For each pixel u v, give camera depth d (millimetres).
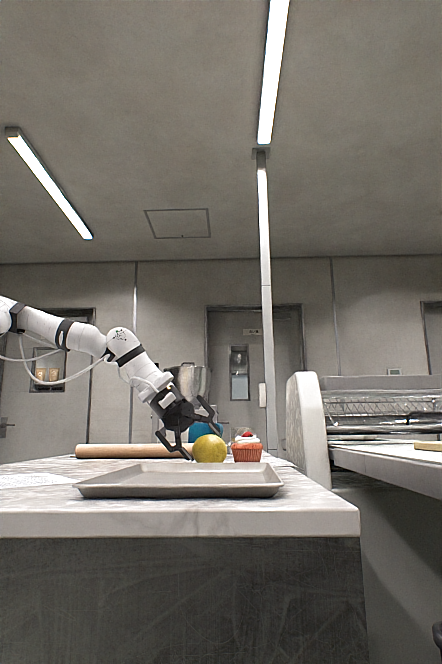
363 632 433
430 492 649
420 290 3841
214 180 2721
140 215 3151
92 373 3755
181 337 3806
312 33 1719
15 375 3897
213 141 2354
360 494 1247
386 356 3711
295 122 2215
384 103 2093
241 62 1851
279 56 1763
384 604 1179
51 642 439
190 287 3913
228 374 3841
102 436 3626
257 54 1812
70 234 3440
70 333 1018
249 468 851
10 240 3535
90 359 3911
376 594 1185
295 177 2698
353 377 1490
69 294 3933
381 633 1163
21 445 3750
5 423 3792
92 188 2794
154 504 485
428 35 1733
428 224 3340
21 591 451
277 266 3935
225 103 2081
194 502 495
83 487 525
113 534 452
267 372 2139
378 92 2024
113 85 1966
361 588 442
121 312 3877
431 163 2571
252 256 3917
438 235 3533
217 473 816
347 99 2065
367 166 2594
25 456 3727
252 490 518
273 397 2109
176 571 451
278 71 1839
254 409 3762
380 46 1781
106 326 3851
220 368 3856
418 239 3603
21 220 3204
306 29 1701
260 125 2163
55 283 3962
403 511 1232
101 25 1675
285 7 1558
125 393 3705
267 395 2112
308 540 454
